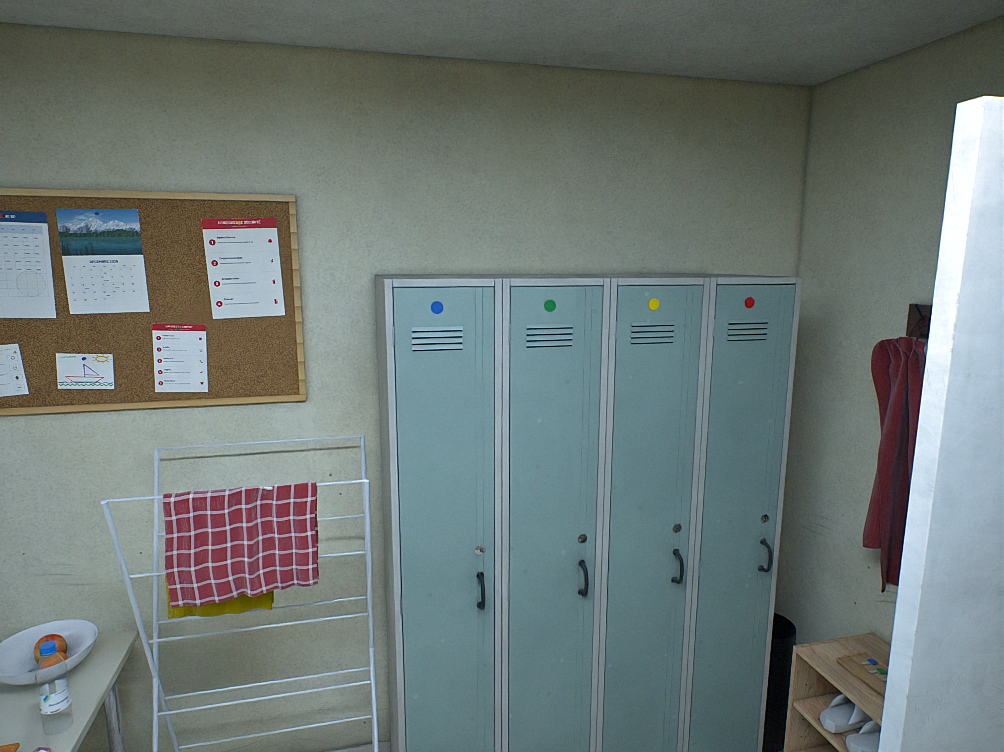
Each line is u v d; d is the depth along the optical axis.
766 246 2.354
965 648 0.924
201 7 1.585
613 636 1.893
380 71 1.932
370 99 1.938
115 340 1.872
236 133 1.866
